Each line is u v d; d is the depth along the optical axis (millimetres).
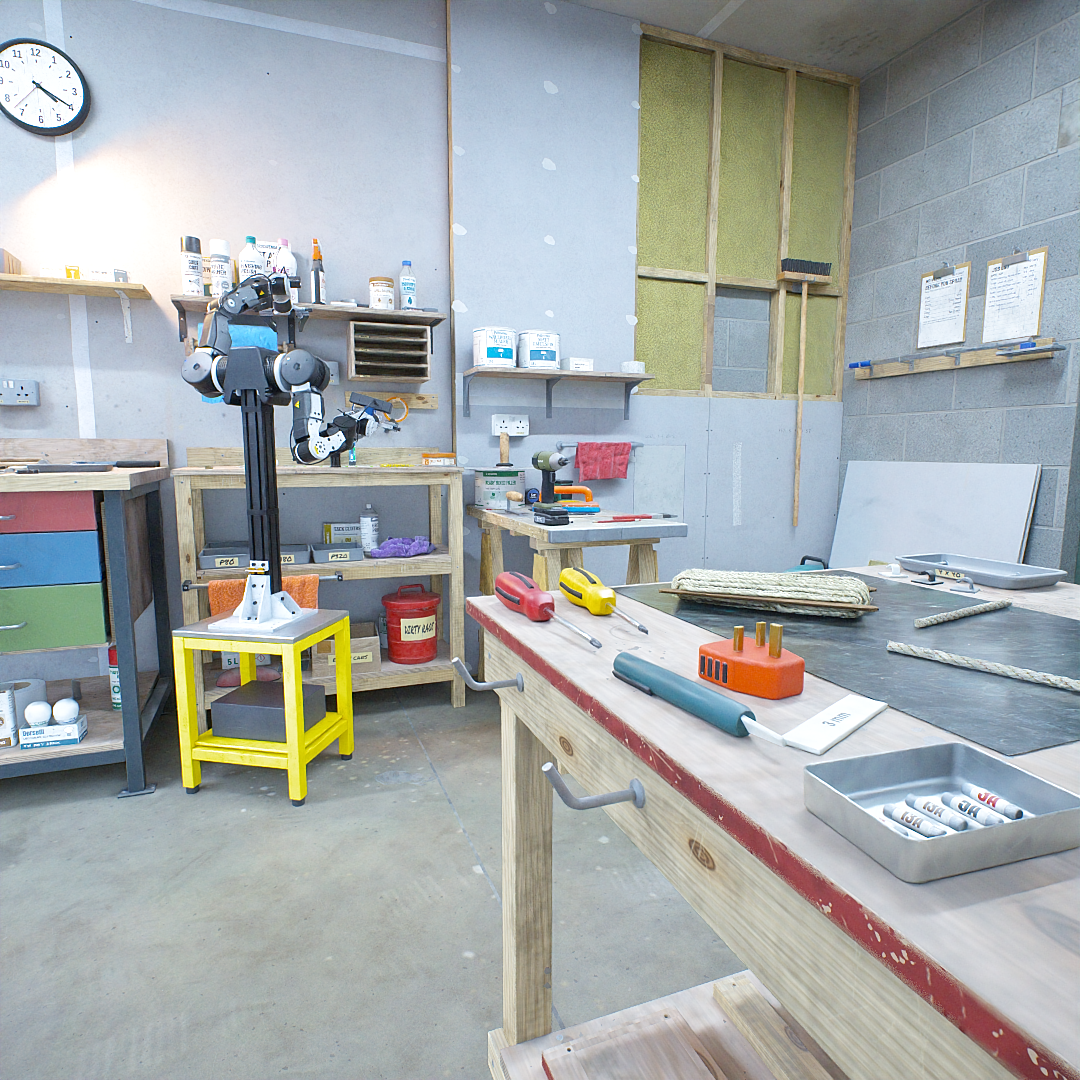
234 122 2411
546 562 2061
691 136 2985
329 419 2649
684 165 2987
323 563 2337
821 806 299
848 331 3382
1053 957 221
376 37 2538
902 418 3116
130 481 1792
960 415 2851
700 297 3101
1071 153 2412
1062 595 771
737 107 3048
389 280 2507
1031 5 2511
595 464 2909
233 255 2462
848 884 258
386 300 2507
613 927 1386
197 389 1920
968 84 2750
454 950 1322
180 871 1568
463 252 2672
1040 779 300
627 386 2988
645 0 2686
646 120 2906
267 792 1930
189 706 1887
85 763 1862
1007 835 265
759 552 3358
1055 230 2473
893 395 3154
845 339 3402
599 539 1974
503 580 703
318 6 2459
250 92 2417
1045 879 261
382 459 2719
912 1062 244
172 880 1535
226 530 2568
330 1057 1088
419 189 2660
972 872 266
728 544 3287
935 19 2799
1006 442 2676
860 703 434
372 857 1623
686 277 3044
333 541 2654
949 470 2861
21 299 2259
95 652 2464
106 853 1637
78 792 1927
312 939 1351
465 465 2781
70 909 1437
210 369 1874
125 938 1352
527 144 2707
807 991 293
